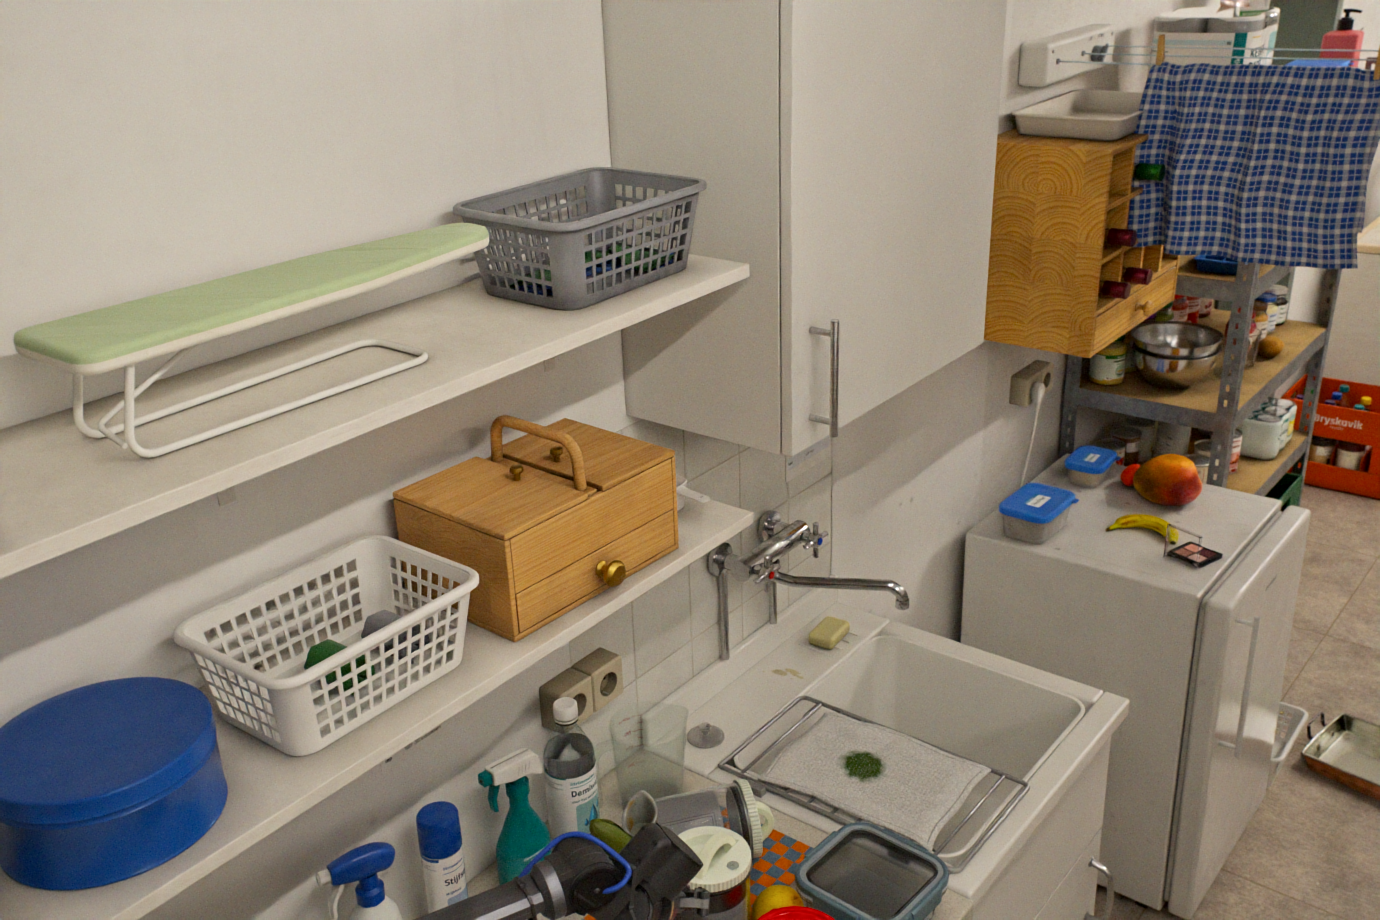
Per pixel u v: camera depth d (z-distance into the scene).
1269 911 3.100
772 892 1.815
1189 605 2.743
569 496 1.592
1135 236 2.655
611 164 1.849
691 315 1.853
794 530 2.338
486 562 1.544
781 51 1.621
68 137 1.257
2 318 1.246
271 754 1.382
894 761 2.154
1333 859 3.252
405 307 1.589
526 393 1.819
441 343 1.459
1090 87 3.093
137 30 1.286
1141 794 2.973
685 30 1.696
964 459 3.023
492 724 1.921
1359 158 2.487
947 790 2.078
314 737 1.369
